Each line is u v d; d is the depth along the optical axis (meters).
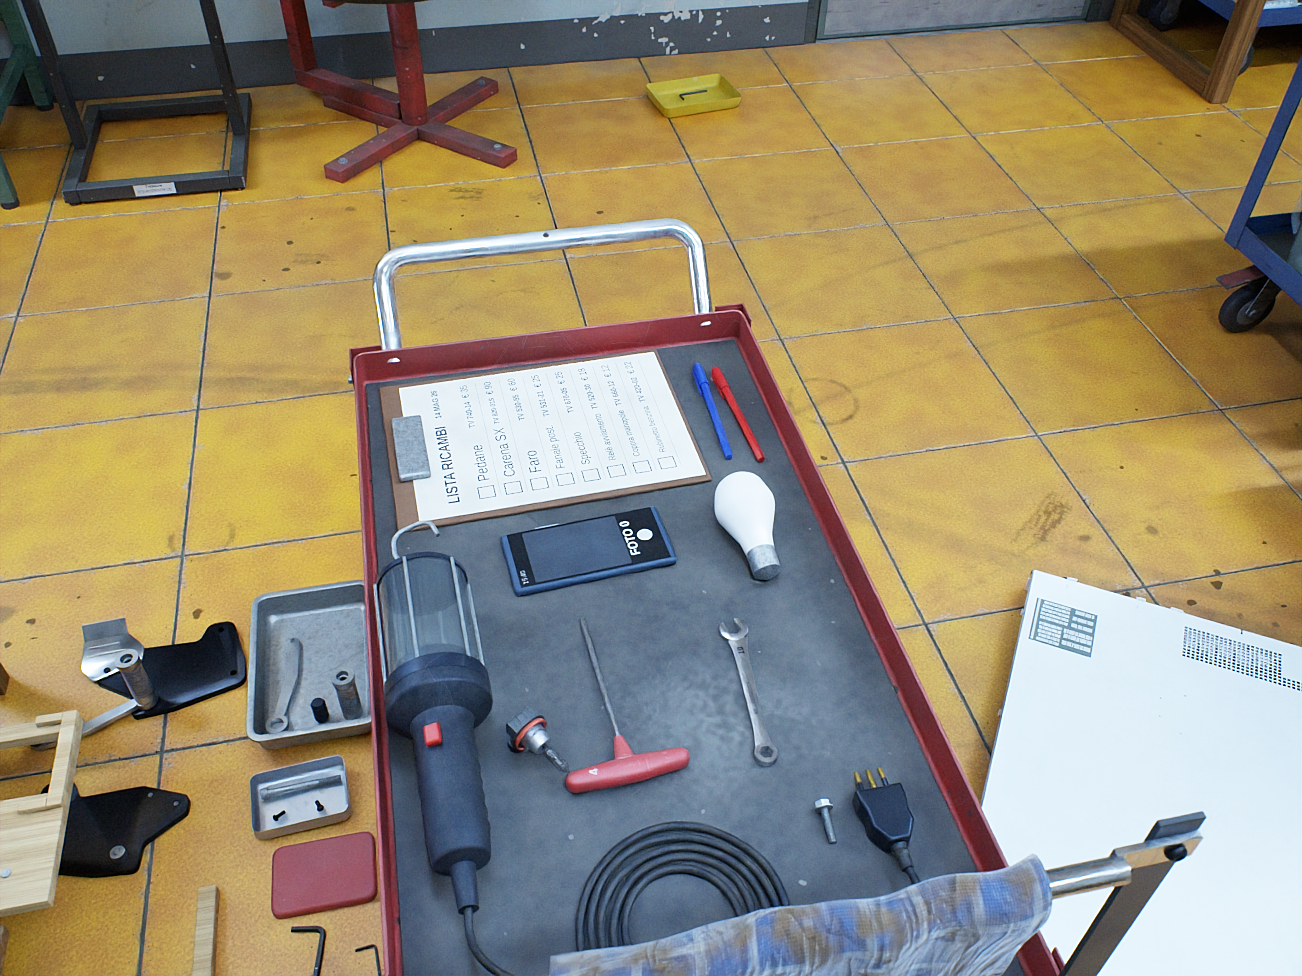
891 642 0.922
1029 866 0.530
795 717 0.895
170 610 1.556
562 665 0.928
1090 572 1.631
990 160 2.525
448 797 0.774
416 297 2.107
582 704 0.901
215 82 2.717
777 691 0.913
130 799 1.335
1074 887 0.531
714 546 1.028
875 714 0.898
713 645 0.946
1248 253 1.949
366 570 0.954
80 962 1.205
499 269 2.179
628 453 1.110
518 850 0.809
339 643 1.514
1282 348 2.031
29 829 0.911
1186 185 2.456
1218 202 2.404
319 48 2.715
